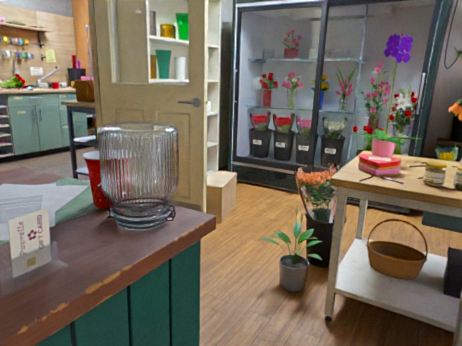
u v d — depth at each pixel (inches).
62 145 209.23
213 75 150.65
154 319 26.21
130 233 25.19
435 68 115.32
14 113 183.31
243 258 95.30
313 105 136.40
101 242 23.79
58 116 204.19
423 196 56.91
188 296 29.70
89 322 20.89
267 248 101.16
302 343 65.80
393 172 66.11
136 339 24.81
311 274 88.65
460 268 65.92
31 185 34.69
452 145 130.88
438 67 136.52
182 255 27.96
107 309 21.96
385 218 125.46
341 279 72.38
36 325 16.34
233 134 157.36
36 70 217.80
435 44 112.42
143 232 25.39
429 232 115.01
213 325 69.85
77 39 236.75
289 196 145.40
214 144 155.13
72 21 232.88
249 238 106.98
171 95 104.27
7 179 36.71
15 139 185.77
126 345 24.01
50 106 199.15
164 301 26.91
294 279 80.31
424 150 146.10
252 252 98.63
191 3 95.29
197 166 106.30
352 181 62.18
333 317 73.11
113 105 113.70
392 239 109.25
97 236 24.63
